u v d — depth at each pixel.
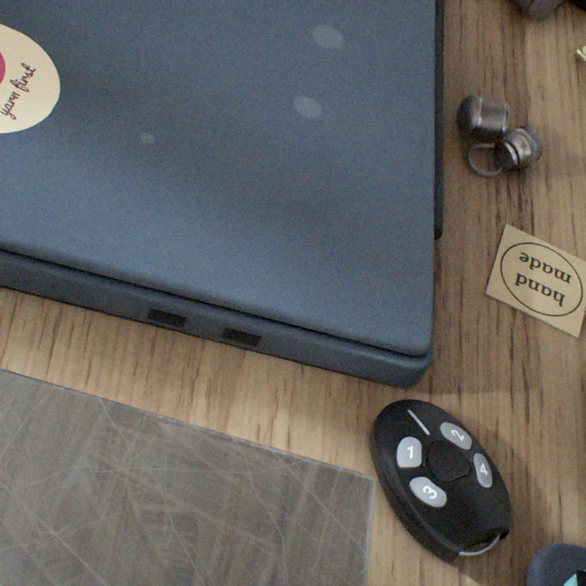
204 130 0.512
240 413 0.480
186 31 0.539
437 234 0.525
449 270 0.547
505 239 0.564
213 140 0.511
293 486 0.409
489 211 0.572
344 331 0.481
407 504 0.468
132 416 0.406
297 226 0.500
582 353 0.543
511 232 0.567
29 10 0.520
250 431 0.477
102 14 0.530
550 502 0.498
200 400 0.478
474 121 0.581
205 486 0.400
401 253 0.507
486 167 0.586
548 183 0.592
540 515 0.494
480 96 0.586
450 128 0.593
